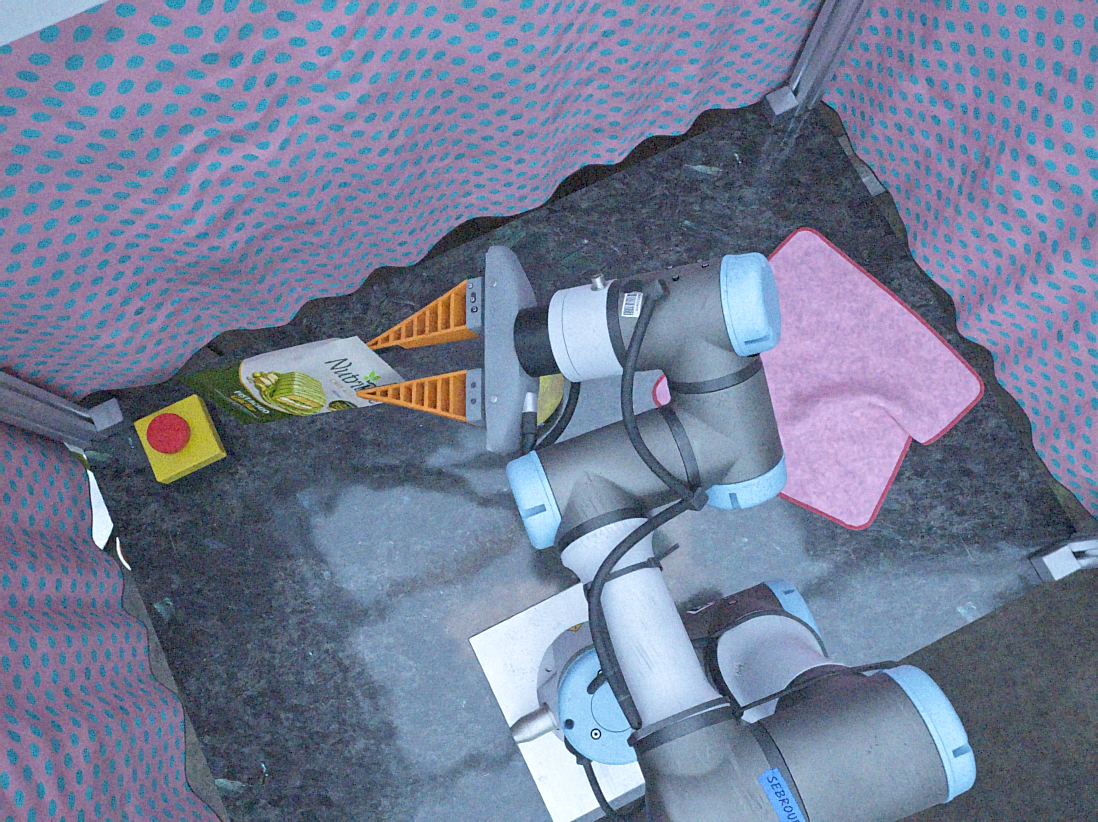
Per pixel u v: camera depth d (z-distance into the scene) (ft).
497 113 2.716
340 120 2.379
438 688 3.072
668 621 1.823
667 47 2.904
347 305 3.346
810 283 3.337
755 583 3.132
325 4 1.962
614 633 1.832
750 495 1.993
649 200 3.418
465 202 3.255
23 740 2.168
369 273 3.350
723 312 1.817
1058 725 5.830
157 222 2.442
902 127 3.122
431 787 3.009
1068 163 2.459
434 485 3.210
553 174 3.270
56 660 2.509
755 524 3.172
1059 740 5.809
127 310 2.790
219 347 4.322
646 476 1.932
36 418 2.903
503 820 2.987
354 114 2.366
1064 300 2.769
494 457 3.228
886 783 1.629
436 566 3.153
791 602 2.455
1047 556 3.053
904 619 3.103
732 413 1.919
